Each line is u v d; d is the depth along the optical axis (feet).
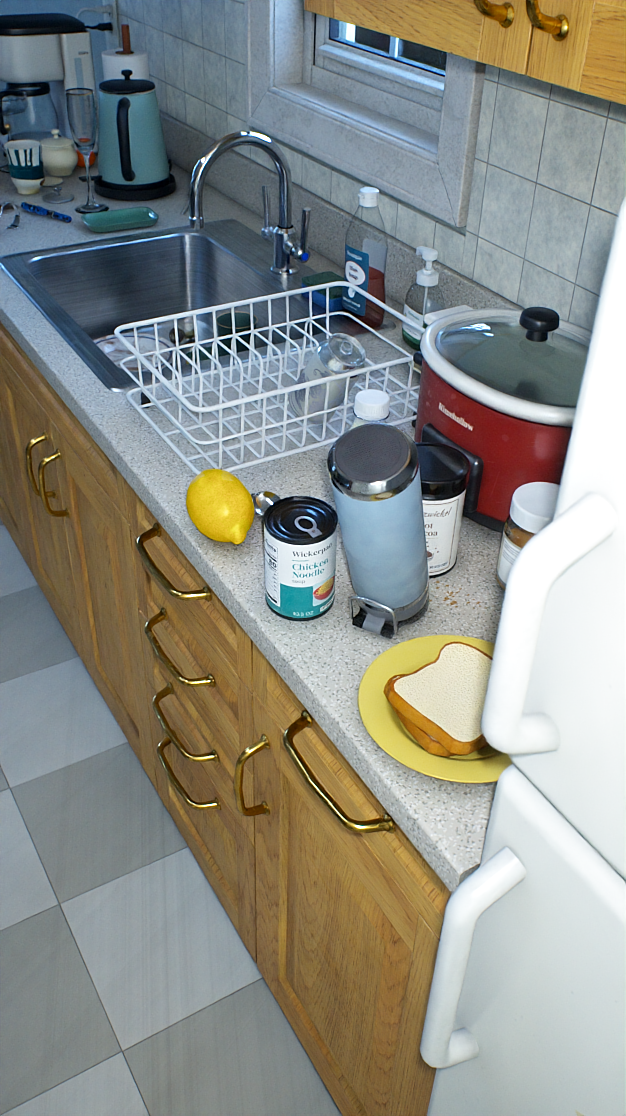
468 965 2.693
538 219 4.536
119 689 6.206
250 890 4.864
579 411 1.697
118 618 5.672
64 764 6.709
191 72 7.173
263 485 4.079
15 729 6.954
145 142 6.875
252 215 6.836
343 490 2.787
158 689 5.315
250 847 4.644
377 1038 3.891
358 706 2.988
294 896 4.304
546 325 3.579
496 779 2.774
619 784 1.887
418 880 3.114
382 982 3.657
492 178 4.724
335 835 3.624
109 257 6.319
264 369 4.936
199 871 6.052
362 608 3.363
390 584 3.135
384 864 3.303
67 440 5.485
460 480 3.381
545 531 1.687
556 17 2.789
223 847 5.094
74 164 7.452
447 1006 2.502
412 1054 3.583
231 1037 5.236
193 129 7.389
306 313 5.577
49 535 6.747
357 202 5.786
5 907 5.825
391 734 2.911
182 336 6.448
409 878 3.158
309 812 3.859
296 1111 4.944
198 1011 5.350
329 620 3.402
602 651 1.818
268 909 4.682
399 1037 3.656
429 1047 2.644
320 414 4.105
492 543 3.786
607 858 1.998
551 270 4.558
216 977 5.504
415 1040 3.517
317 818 3.739
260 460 4.087
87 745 6.850
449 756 2.896
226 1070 5.098
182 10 7.015
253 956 5.189
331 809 3.194
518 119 4.464
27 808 6.406
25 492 7.073
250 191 6.818
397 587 3.155
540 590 1.686
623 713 1.816
